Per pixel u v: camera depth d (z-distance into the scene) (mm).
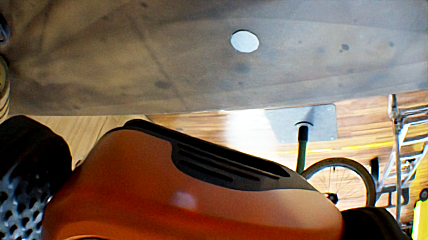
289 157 2170
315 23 88
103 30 124
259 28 98
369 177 971
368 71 95
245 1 90
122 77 153
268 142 2044
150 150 54
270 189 54
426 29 67
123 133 61
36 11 126
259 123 1855
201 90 141
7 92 189
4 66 187
